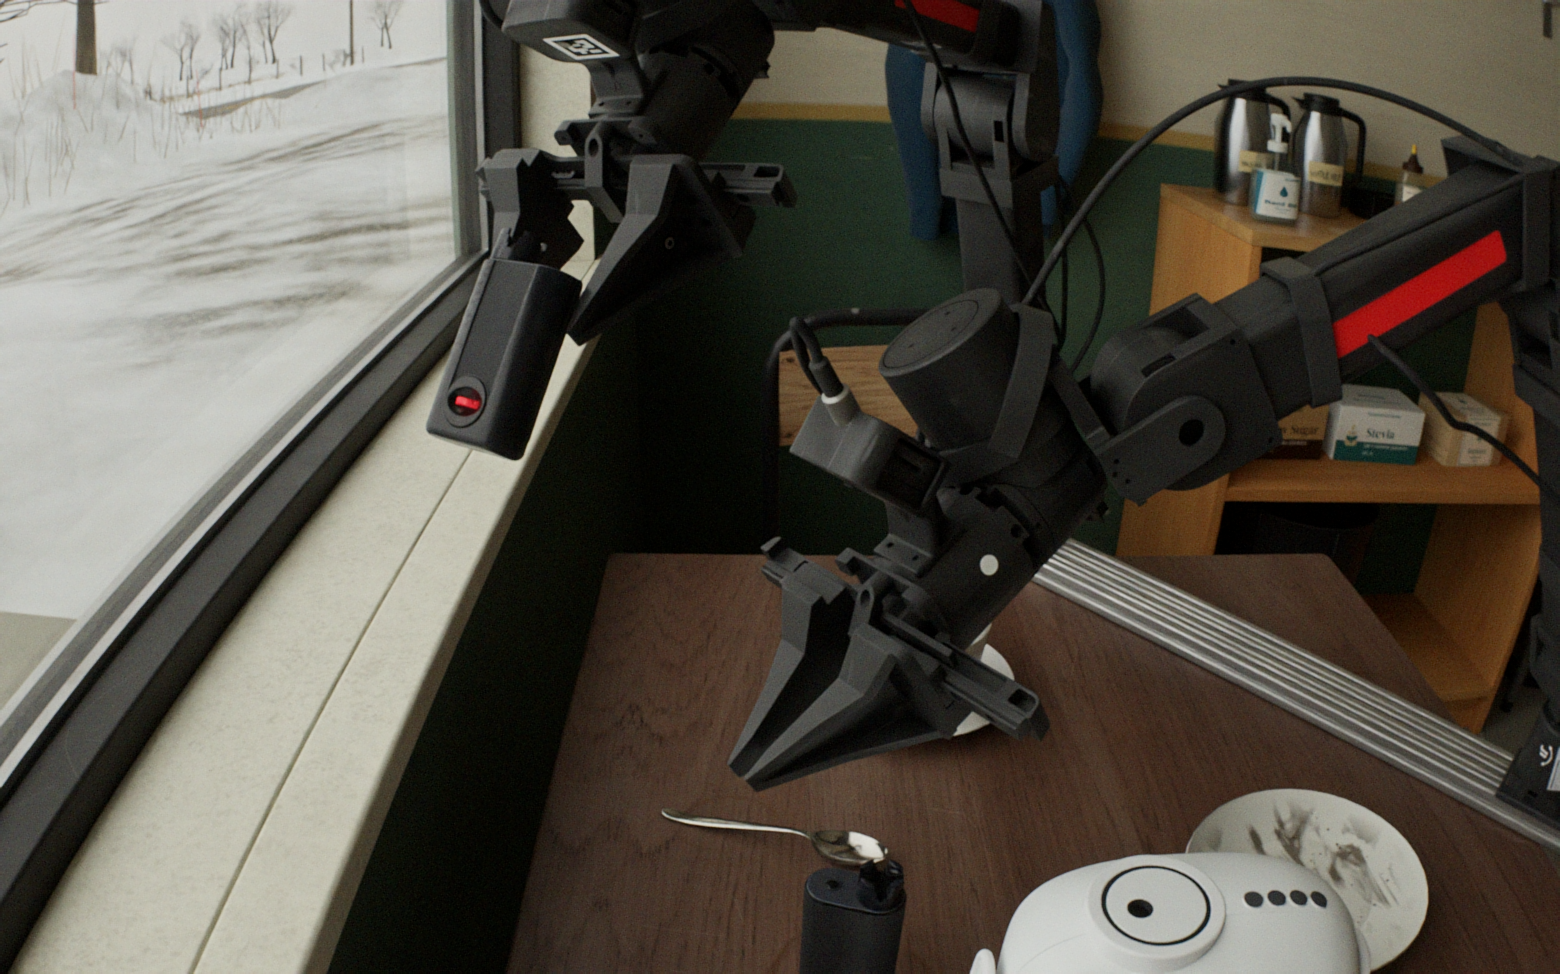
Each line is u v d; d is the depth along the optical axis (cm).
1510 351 165.6
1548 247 37.3
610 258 43.5
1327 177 151.3
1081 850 60.3
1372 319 41.1
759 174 44.2
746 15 48.3
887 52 158.2
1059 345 82.6
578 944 54.0
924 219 164.8
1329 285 40.9
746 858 60.7
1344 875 54.7
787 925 55.7
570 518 126.3
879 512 199.6
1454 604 187.5
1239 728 70.2
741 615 85.4
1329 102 147.3
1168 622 79.8
